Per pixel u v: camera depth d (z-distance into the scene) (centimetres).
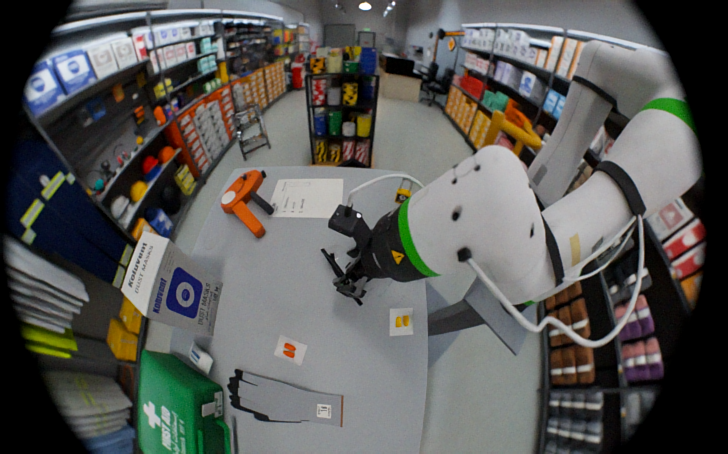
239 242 42.8
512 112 132.3
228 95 182.1
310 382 24.8
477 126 216.9
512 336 28.4
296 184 55.8
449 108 299.9
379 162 202.0
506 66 110.2
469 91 214.1
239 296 34.4
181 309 19.5
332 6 488.9
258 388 21.1
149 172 92.5
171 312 16.7
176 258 20.7
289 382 24.1
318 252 42.8
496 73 134.7
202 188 174.4
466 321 54.4
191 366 19.7
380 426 18.2
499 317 32.8
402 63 284.3
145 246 17.4
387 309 35.3
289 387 22.7
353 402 22.3
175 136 120.0
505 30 84.2
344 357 28.8
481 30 118.2
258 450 10.2
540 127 94.8
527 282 12.5
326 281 38.7
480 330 96.2
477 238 12.7
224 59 149.6
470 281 121.8
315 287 37.7
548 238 11.2
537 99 93.3
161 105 89.9
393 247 20.3
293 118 276.2
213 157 190.8
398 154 214.2
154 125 92.6
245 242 43.0
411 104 347.2
